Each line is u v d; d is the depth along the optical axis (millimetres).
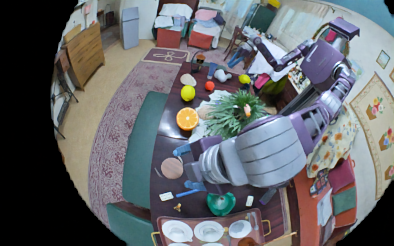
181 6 1666
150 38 1800
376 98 438
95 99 601
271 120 94
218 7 2247
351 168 501
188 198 261
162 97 690
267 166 73
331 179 609
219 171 114
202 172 126
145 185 300
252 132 88
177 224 156
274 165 71
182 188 281
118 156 503
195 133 460
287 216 611
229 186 130
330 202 431
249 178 84
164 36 1628
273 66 776
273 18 2526
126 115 779
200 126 493
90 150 298
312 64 537
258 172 75
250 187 370
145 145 440
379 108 379
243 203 308
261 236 176
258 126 93
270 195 340
